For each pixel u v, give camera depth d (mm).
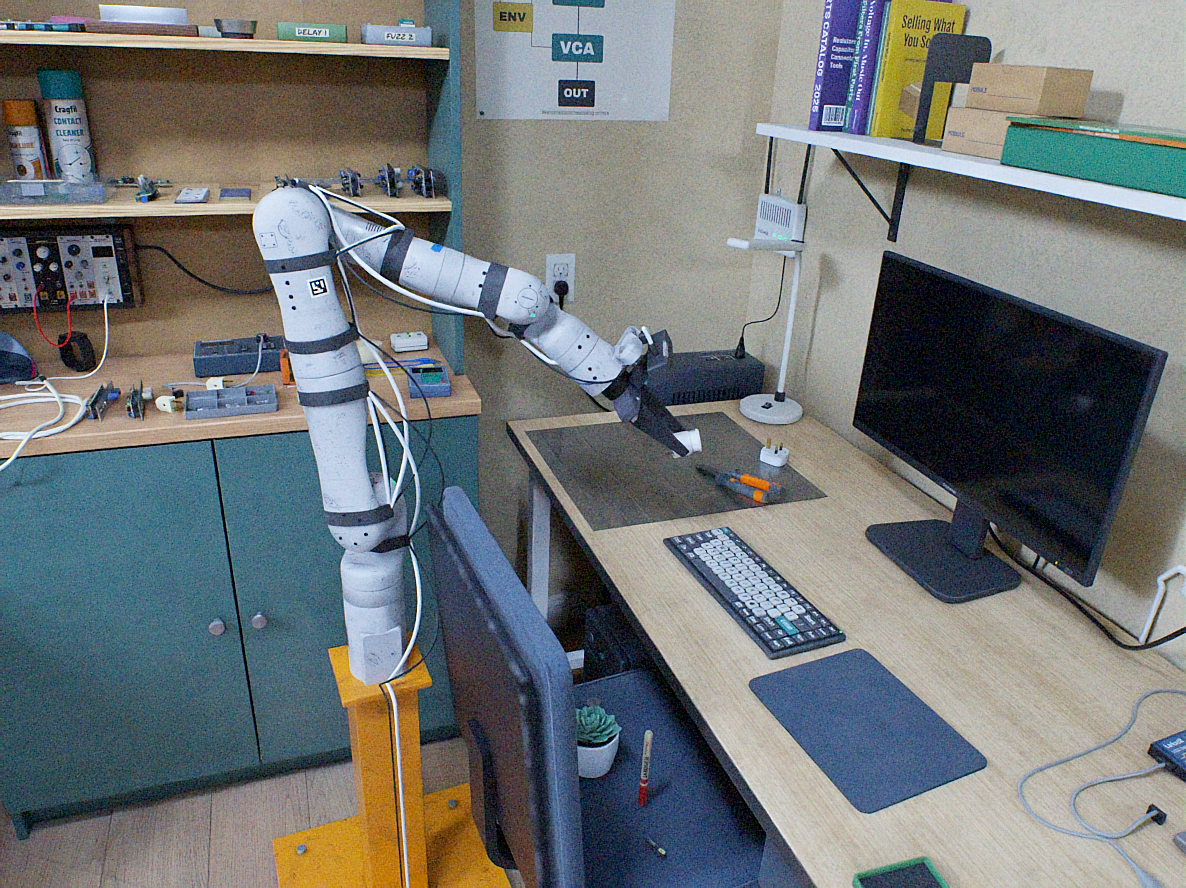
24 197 1362
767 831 900
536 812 954
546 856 991
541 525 1864
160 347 1724
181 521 1491
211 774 1788
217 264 1701
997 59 1378
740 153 2030
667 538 1384
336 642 1699
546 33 1768
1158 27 1120
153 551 1494
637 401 1230
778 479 1623
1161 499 1187
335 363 1129
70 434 1369
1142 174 925
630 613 1224
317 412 1148
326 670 1717
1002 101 1176
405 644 1359
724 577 1282
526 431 1766
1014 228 1383
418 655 1405
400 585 1306
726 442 1768
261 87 1605
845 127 1499
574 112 1853
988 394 1230
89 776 1622
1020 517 1191
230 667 1638
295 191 1056
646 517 1463
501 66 1762
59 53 1472
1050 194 1311
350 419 1160
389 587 1283
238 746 1714
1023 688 1102
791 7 1893
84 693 1552
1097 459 1062
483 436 2086
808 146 1850
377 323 1863
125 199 1438
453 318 1665
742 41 1923
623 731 1373
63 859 1616
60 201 1396
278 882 1590
